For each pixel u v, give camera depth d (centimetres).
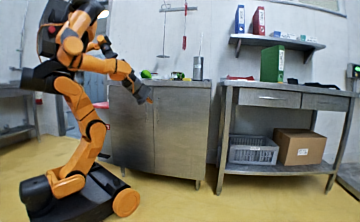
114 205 76.1
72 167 73.1
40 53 56.3
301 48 122.7
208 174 140.6
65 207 62.3
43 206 54.2
